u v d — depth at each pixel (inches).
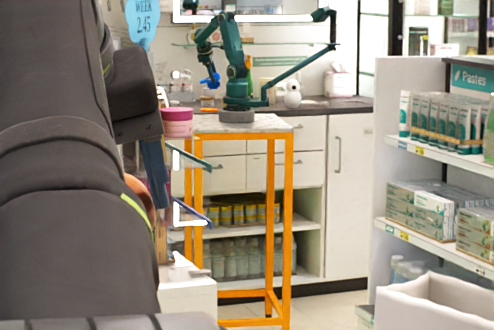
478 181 148.14
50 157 17.13
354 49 217.68
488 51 335.03
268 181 185.90
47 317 13.38
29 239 15.17
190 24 204.00
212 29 175.87
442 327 37.66
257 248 206.02
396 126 152.50
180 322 12.71
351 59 217.80
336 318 190.64
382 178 153.04
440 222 137.60
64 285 14.08
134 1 66.82
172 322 12.70
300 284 202.73
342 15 215.11
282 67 212.48
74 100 18.54
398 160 153.54
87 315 13.43
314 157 196.83
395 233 146.60
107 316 13.01
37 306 13.67
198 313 13.14
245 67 173.68
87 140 17.64
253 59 209.92
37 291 14.00
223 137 166.75
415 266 146.28
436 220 138.50
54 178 16.62
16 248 15.12
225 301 197.54
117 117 28.11
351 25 216.62
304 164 196.31
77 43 20.18
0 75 19.42
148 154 29.86
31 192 16.45
